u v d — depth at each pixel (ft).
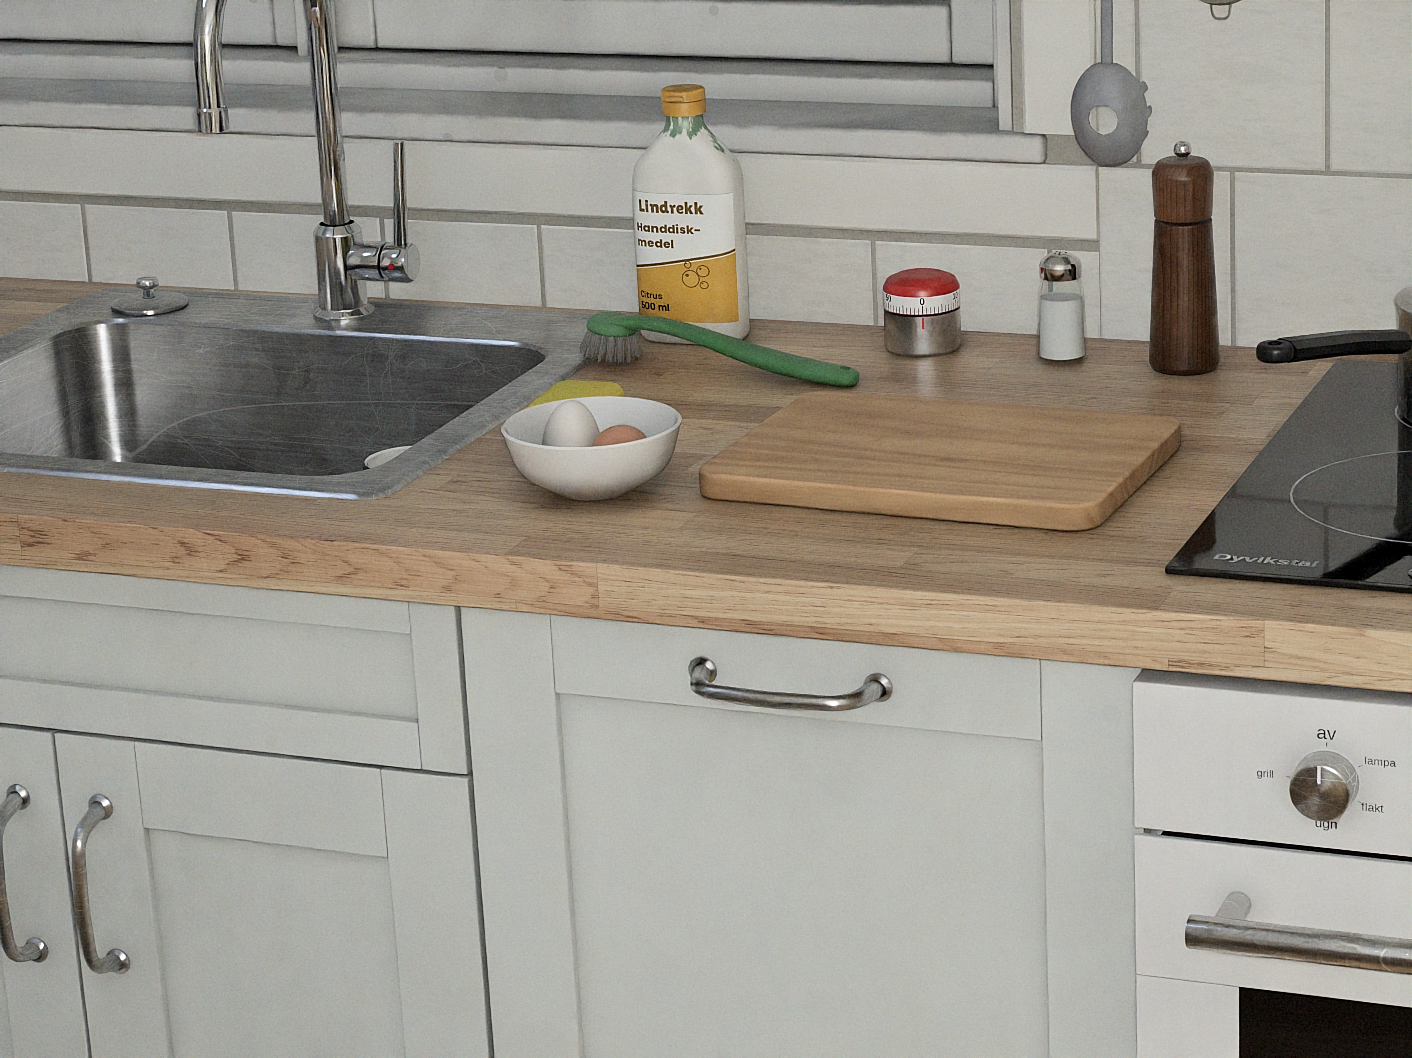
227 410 10.157
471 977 8.602
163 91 10.607
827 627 7.795
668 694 8.153
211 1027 8.985
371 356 9.937
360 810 8.575
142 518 8.450
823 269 9.801
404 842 8.555
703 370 9.426
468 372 9.834
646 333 9.711
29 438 10.012
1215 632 7.454
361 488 8.562
